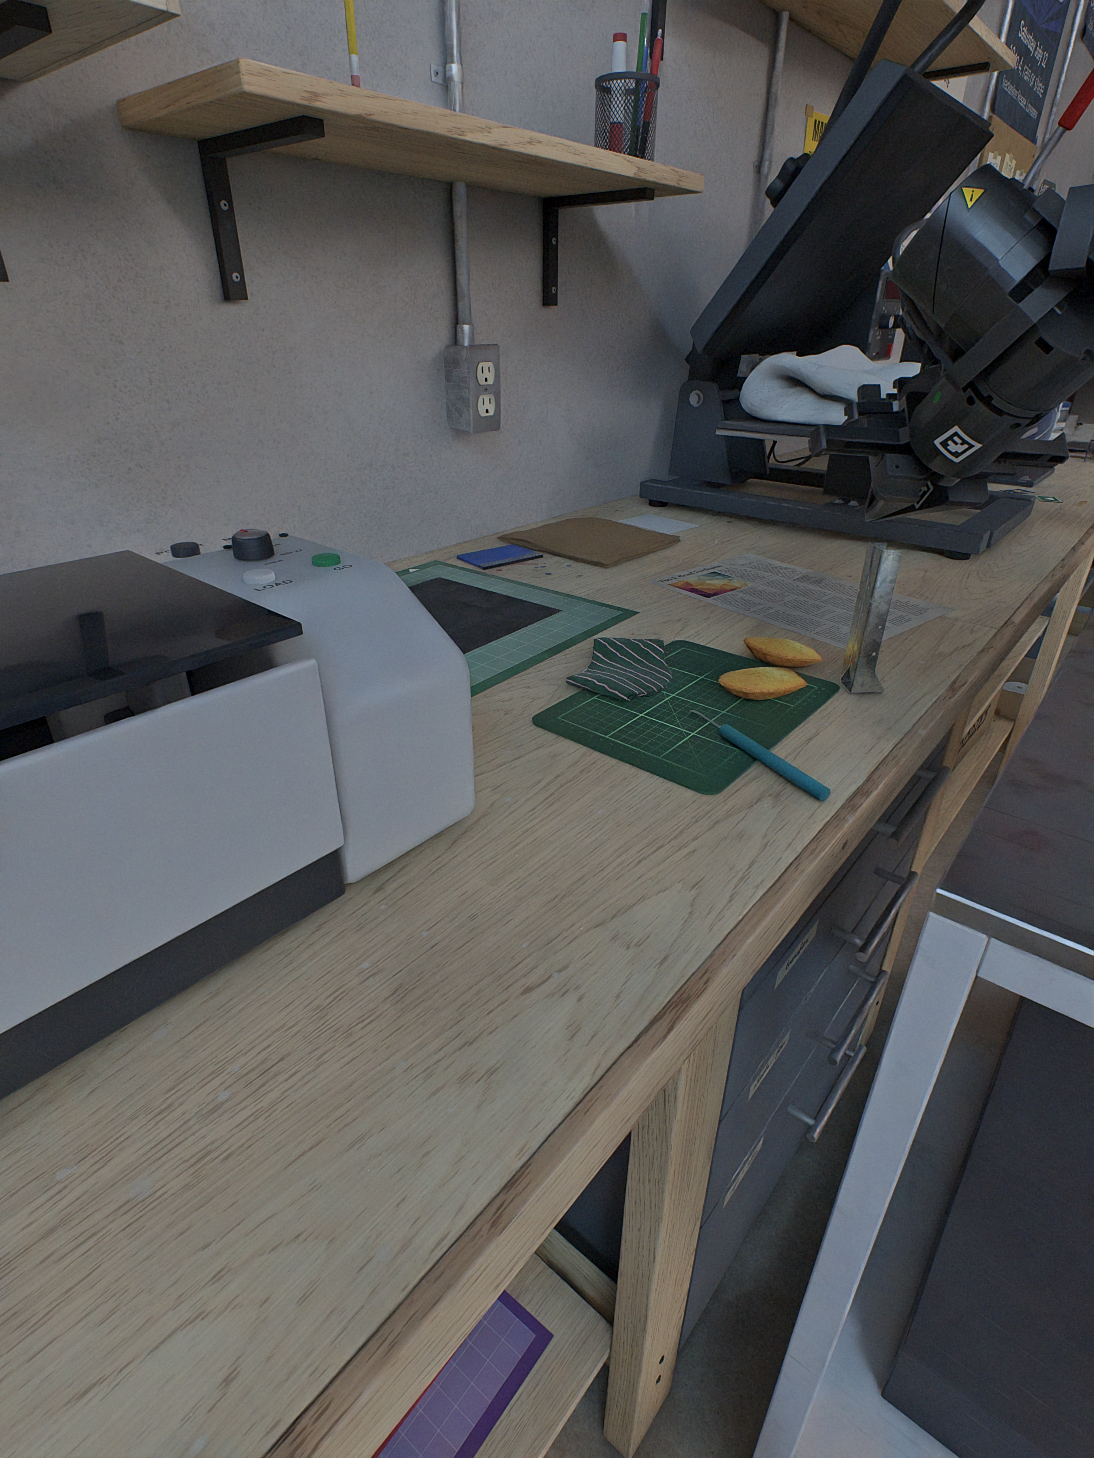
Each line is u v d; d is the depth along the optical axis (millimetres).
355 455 954
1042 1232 841
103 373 717
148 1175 300
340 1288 265
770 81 1371
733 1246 954
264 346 825
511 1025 364
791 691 658
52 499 717
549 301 1103
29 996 304
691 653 759
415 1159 306
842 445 480
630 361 1314
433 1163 305
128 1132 315
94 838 303
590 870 466
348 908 435
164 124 651
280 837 374
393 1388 252
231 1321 257
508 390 1118
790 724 628
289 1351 249
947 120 1014
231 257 756
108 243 688
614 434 1344
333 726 389
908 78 891
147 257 715
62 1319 257
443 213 943
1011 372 396
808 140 1525
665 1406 903
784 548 1113
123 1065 343
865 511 572
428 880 457
